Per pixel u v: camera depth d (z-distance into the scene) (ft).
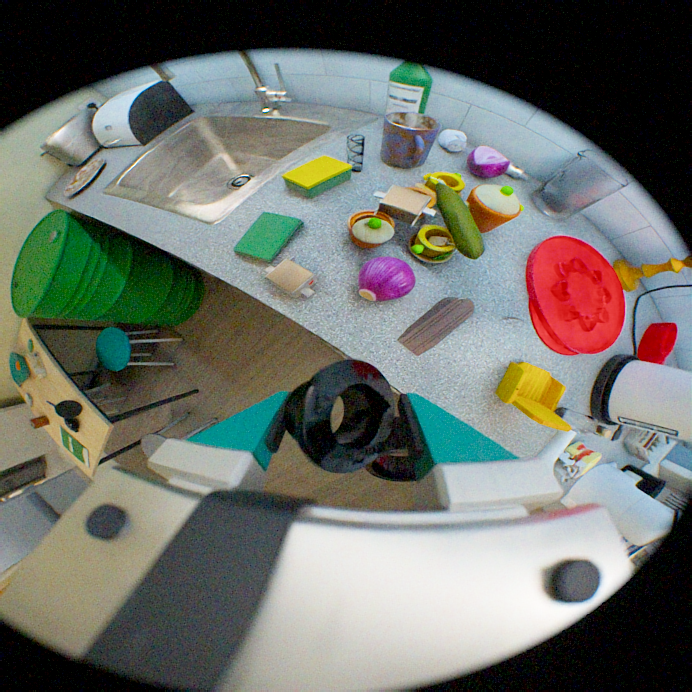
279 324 3.917
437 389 0.868
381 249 0.779
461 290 0.745
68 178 1.032
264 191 0.798
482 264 0.685
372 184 0.682
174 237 0.961
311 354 3.920
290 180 0.673
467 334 0.784
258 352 4.126
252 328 4.043
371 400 0.217
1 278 1.638
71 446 2.707
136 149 0.815
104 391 5.470
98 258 1.768
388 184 0.664
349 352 0.921
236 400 4.468
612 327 0.513
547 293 0.616
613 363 0.522
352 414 0.239
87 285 1.863
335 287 0.867
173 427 5.076
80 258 1.567
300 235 0.836
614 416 0.498
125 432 5.655
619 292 0.429
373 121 0.488
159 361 4.703
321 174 0.628
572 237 0.441
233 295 3.971
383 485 4.214
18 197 0.881
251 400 4.391
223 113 0.592
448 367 0.837
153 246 3.612
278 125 0.667
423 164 0.570
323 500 4.649
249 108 0.550
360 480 4.302
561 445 0.680
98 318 2.624
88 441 2.502
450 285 0.752
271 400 0.225
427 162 0.558
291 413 0.188
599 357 0.587
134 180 1.023
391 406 0.220
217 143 1.009
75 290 1.780
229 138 0.931
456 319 0.724
